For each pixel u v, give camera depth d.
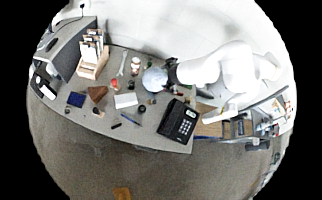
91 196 0.687
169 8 0.381
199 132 0.761
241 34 0.378
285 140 1.664
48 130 0.811
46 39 0.212
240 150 1.741
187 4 0.340
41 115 0.807
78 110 0.411
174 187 1.119
